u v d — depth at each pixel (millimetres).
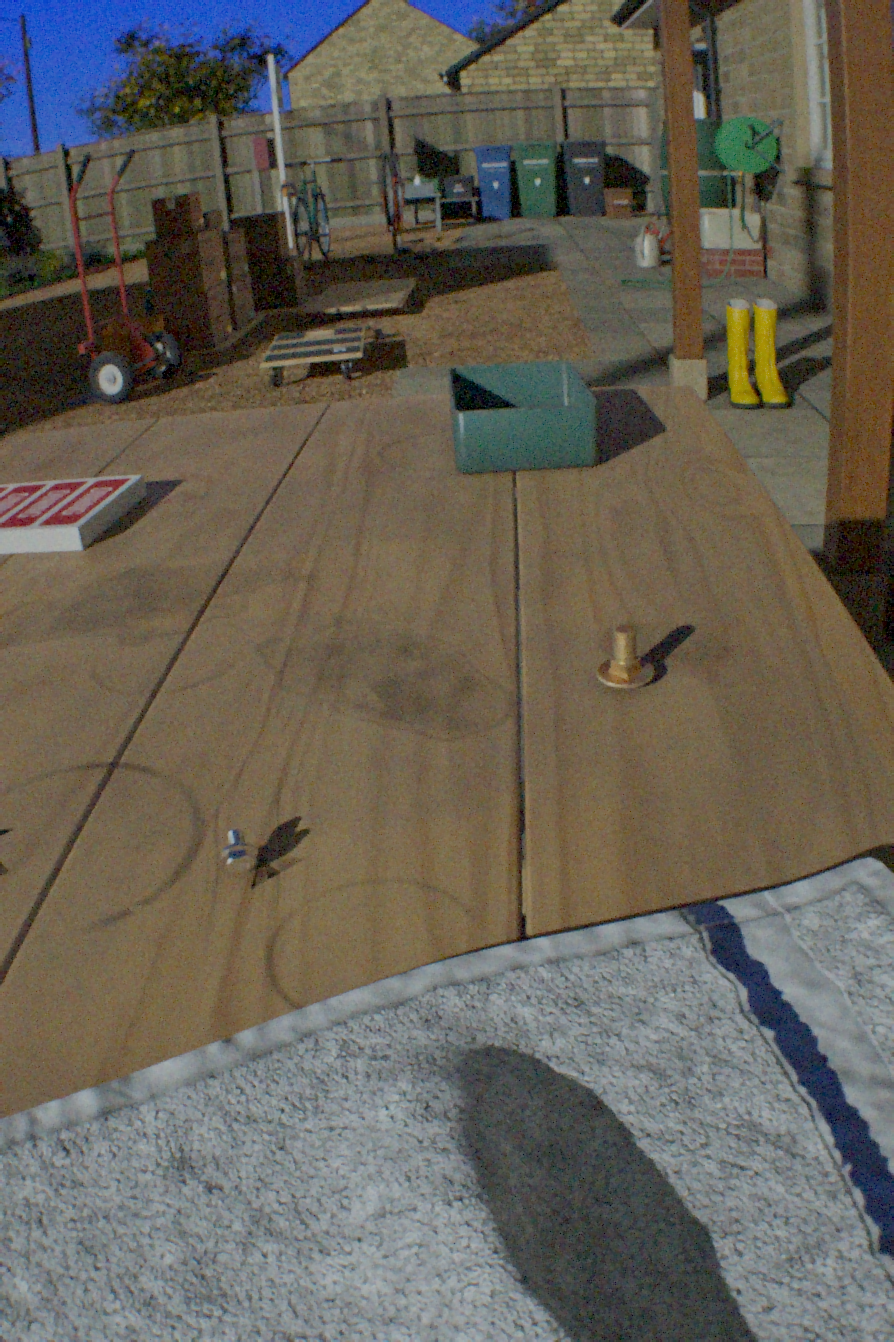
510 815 367
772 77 5956
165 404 4510
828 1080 241
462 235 11069
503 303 6240
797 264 6115
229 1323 196
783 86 5754
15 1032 285
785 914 299
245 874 349
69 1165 236
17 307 9609
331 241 11825
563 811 366
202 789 396
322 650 493
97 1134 246
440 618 513
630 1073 254
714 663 451
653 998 276
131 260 12990
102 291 9680
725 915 303
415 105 13021
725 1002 271
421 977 293
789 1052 252
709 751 390
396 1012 280
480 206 13152
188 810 385
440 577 557
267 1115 251
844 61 1495
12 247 14088
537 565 561
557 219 12608
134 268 11732
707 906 307
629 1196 220
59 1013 292
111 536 666
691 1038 262
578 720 419
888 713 401
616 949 296
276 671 478
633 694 433
